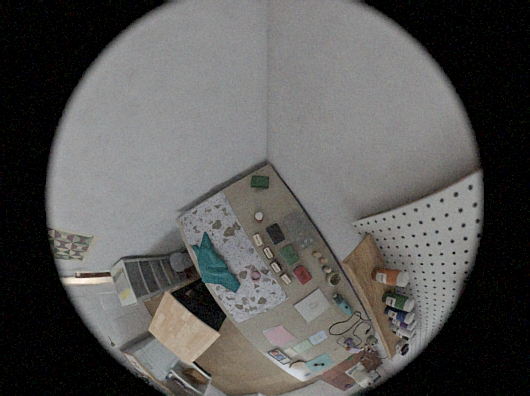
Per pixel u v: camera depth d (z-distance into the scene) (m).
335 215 0.392
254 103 0.351
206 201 0.613
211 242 0.548
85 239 0.172
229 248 0.541
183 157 0.376
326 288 0.470
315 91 0.194
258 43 0.160
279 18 0.081
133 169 0.257
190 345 0.340
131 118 0.152
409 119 0.074
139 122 0.177
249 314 0.433
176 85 0.171
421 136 0.069
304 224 0.576
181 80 0.167
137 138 0.203
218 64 0.179
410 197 0.124
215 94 0.255
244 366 0.728
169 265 1.062
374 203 0.216
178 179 0.443
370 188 0.212
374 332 0.306
